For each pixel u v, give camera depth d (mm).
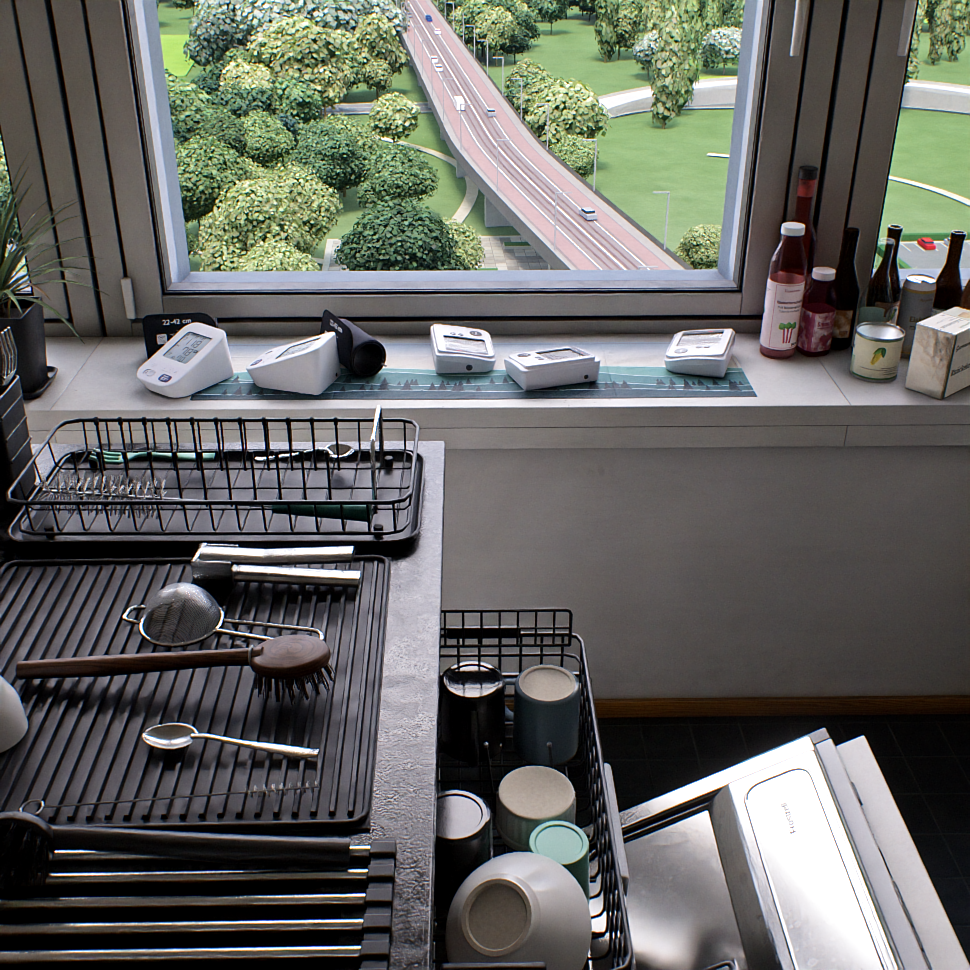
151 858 798
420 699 956
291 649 939
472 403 1971
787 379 2063
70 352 2170
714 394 2004
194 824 824
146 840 775
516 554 2125
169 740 900
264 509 1196
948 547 2135
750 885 1373
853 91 2046
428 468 1315
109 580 1104
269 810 842
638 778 2151
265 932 745
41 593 1080
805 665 2262
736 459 2037
